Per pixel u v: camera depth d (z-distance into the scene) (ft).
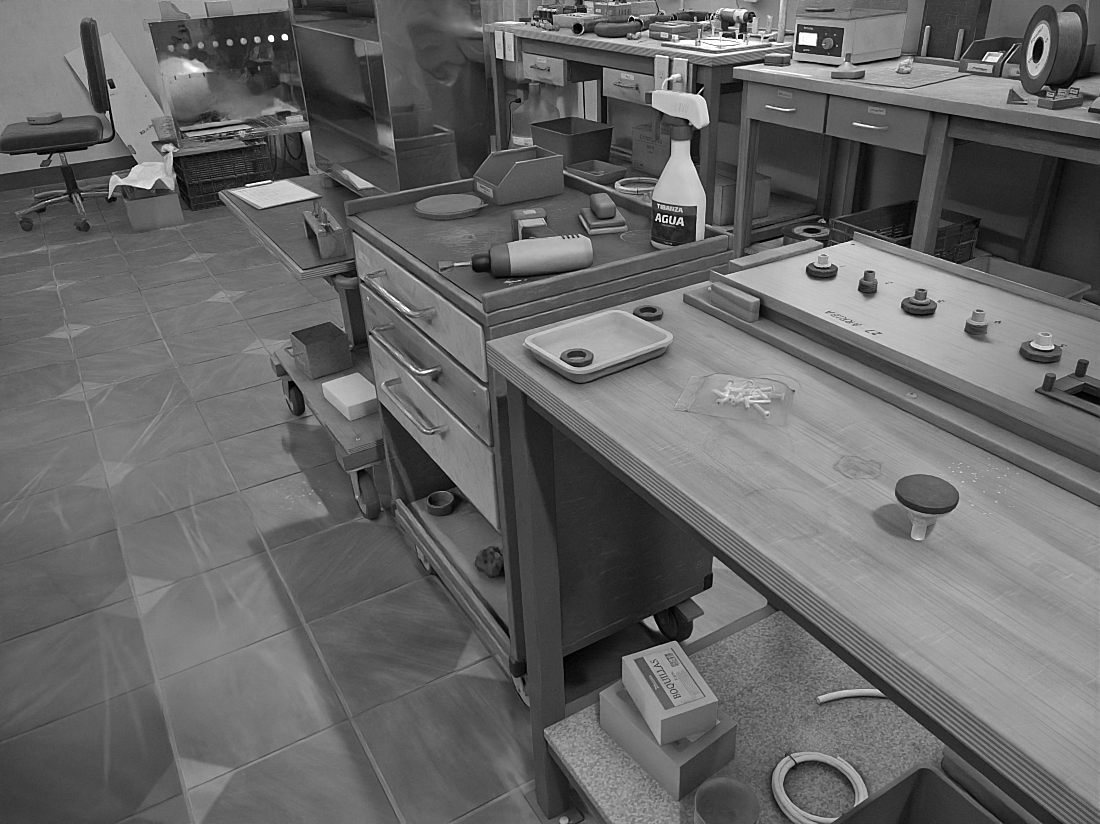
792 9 10.628
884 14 8.605
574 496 4.418
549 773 4.311
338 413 6.957
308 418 8.361
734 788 3.494
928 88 7.453
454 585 5.350
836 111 8.019
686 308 3.474
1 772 4.910
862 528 2.192
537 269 3.985
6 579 6.415
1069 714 1.665
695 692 3.779
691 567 5.161
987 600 1.947
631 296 4.069
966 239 8.643
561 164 5.172
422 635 5.725
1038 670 1.764
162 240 13.557
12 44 15.867
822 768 3.878
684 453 2.534
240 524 6.896
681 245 4.125
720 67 9.156
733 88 10.590
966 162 9.201
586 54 11.028
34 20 15.887
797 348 3.027
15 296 11.640
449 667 5.466
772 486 2.369
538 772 4.395
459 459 4.545
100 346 10.073
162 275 12.131
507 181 5.050
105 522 6.996
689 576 5.187
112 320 10.753
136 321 10.693
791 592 2.073
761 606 5.832
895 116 7.490
